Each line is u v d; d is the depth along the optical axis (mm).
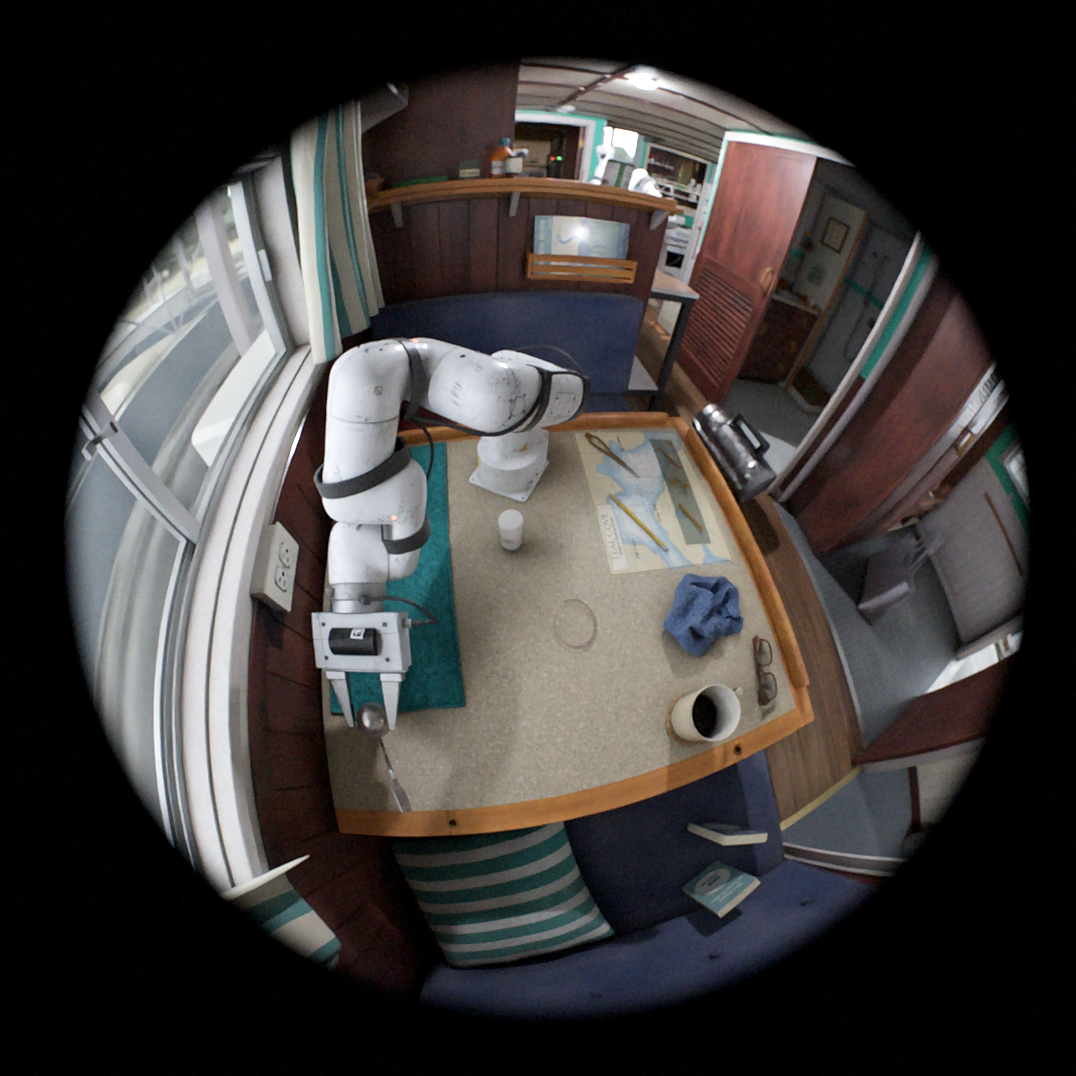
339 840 374
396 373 297
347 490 331
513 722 501
